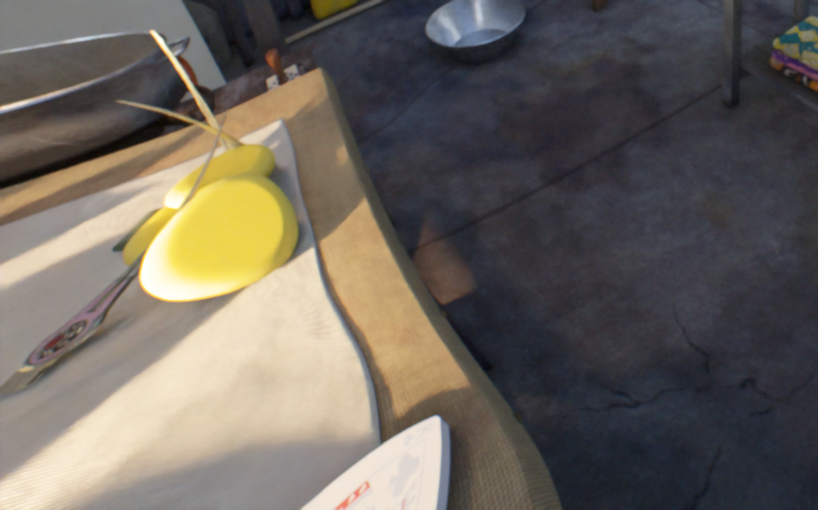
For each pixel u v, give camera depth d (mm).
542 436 779
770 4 2297
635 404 860
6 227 394
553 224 1350
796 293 1111
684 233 1312
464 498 214
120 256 350
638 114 1736
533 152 1596
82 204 401
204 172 347
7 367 304
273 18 1054
